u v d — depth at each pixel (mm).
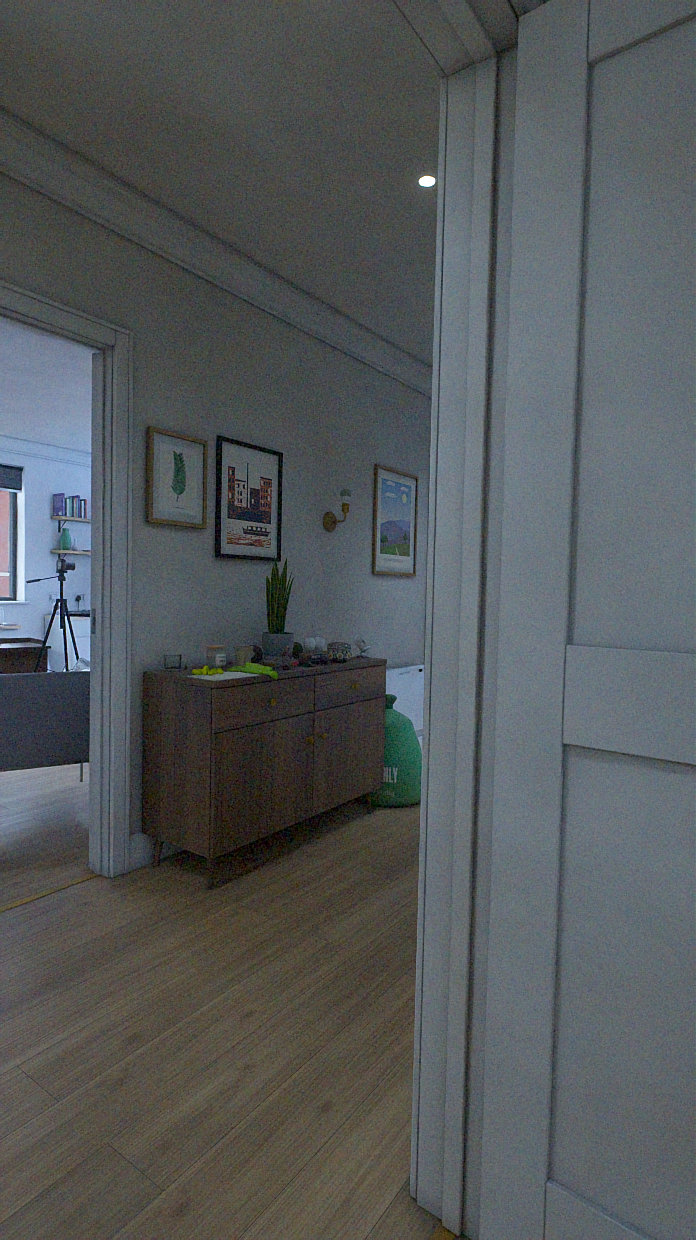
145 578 2632
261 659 2991
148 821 2618
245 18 1666
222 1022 1717
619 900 952
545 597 999
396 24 1674
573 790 990
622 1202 958
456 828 1141
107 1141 1342
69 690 3100
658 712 905
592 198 956
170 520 2691
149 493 2603
